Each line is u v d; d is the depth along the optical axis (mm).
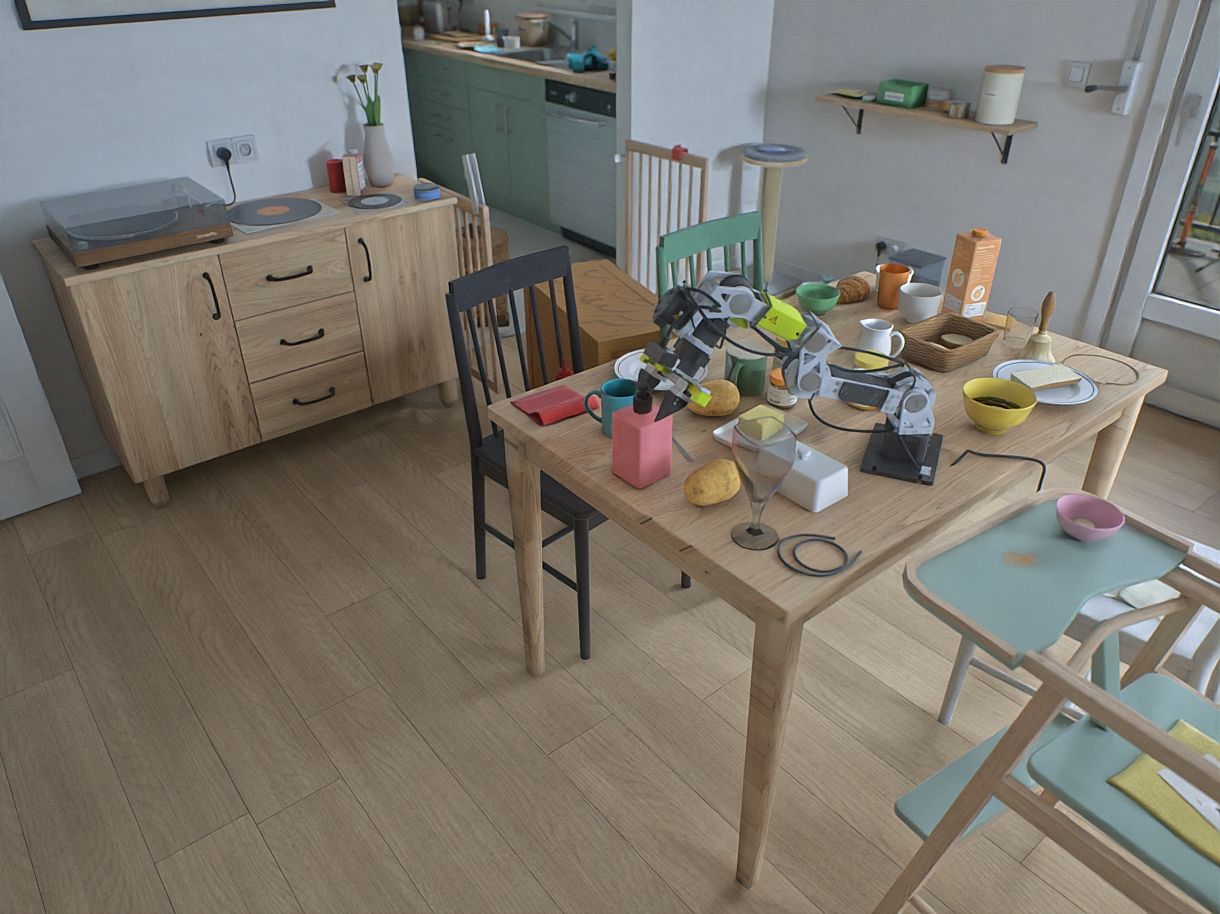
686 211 4315
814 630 2369
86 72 2591
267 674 2249
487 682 2220
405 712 2140
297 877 1779
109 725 2113
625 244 4155
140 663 2285
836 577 1384
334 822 1885
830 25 3938
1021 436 1742
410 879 1773
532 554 2033
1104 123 3208
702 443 1730
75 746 2061
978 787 1349
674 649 2313
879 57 3806
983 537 1454
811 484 1516
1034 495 1532
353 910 1719
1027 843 1830
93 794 1949
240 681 2229
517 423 1802
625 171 3985
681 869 1787
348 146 3157
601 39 5103
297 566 2615
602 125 4405
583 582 2158
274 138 2990
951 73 3585
